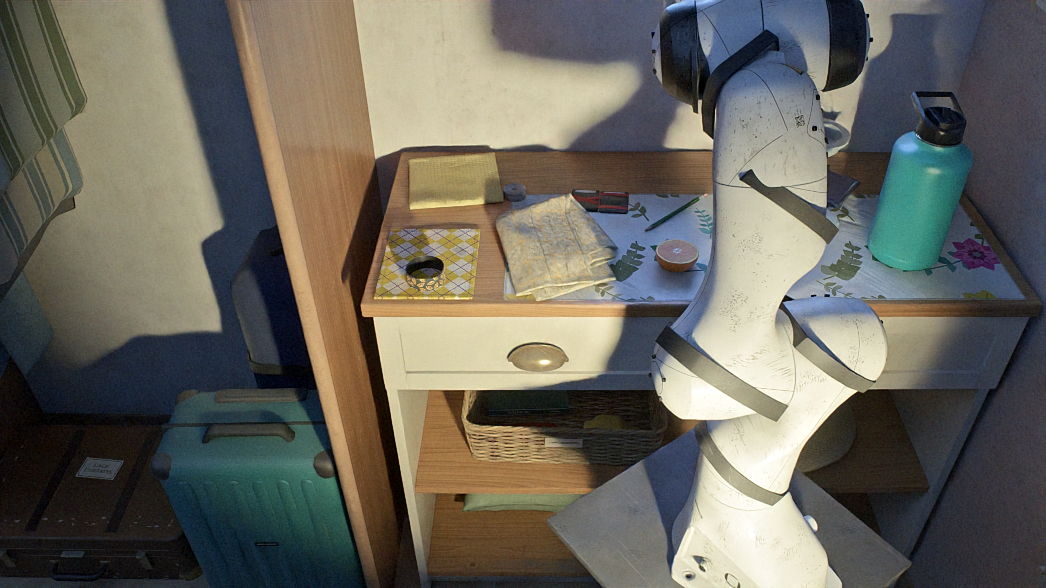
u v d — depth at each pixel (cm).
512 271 140.0
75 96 149.7
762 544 97.7
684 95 85.5
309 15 125.7
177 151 176.1
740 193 79.2
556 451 171.7
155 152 176.3
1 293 152.9
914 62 161.5
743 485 93.2
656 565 106.9
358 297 159.8
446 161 168.7
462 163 168.1
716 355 82.1
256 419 166.0
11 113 132.8
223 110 170.0
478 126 171.8
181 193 182.7
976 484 157.8
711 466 95.9
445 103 168.6
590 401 188.5
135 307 203.7
